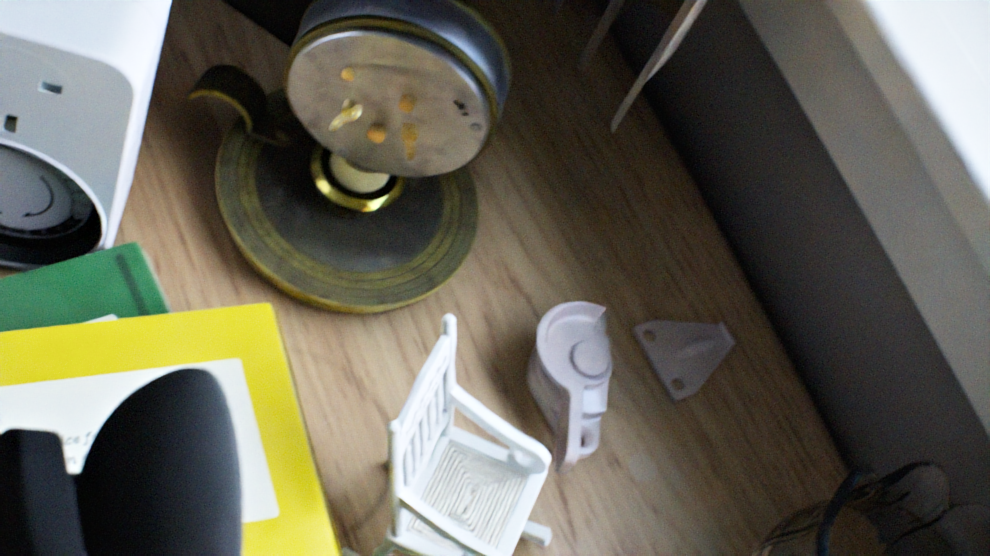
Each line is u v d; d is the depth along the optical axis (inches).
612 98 25.03
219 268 20.95
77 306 18.44
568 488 20.95
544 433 21.28
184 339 17.64
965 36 19.58
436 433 18.25
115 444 6.40
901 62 18.95
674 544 21.03
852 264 22.42
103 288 18.69
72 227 19.39
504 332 21.94
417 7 18.64
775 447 22.45
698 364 22.70
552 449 21.19
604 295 22.87
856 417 23.03
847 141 21.27
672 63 25.35
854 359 22.81
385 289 21.06
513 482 18.79
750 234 24.46
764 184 23.88
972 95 18.96
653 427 21.93
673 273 23.53
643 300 23.06
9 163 18.26
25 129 17.29
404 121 19.65
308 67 19.20
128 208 20.96
